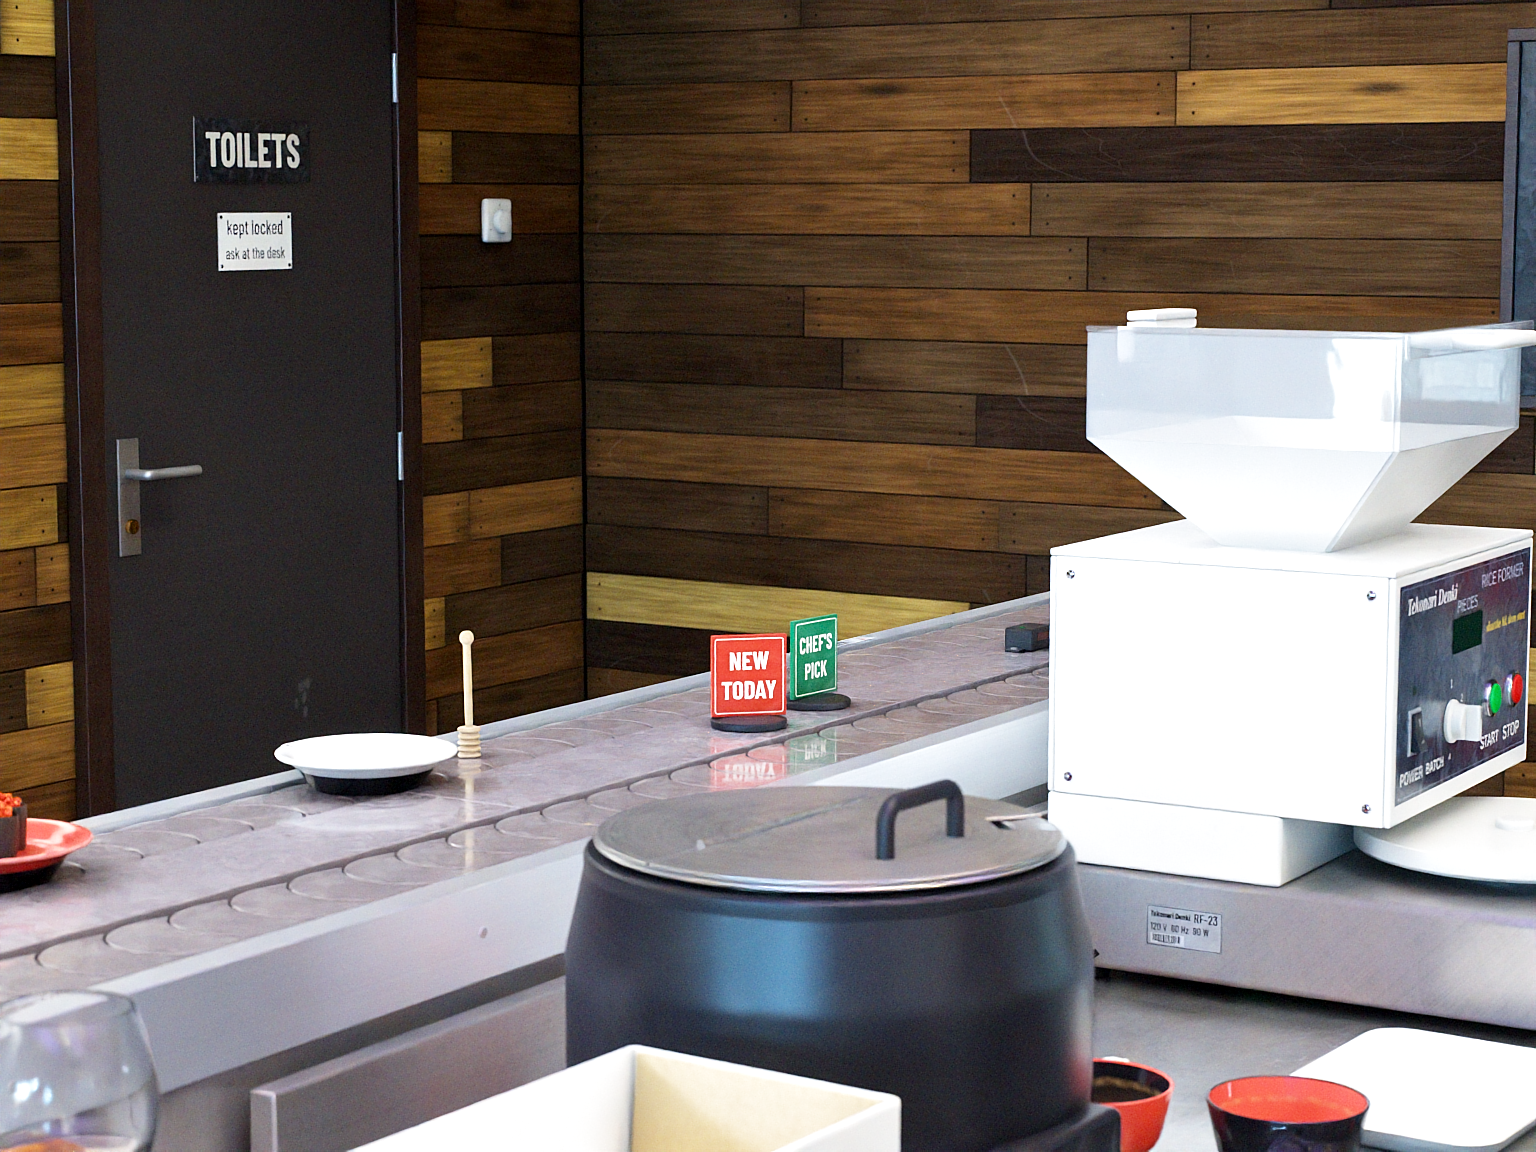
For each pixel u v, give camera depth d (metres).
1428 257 5.255
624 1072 1.701
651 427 6.183
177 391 5.217
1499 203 5.177
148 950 1.947
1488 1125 2.190
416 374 5.743
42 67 4.940
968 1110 1.780
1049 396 5.685
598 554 6.282
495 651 6.071
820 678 2.871
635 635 6.255
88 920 2.012
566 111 6.155
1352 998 2.475
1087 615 2.564
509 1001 2.127
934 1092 1.769
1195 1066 2.353
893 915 1.762
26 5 4.898
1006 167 5.682
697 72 6.034
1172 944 2.554
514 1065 2.120
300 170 5.442
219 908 2.063
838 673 3.090
